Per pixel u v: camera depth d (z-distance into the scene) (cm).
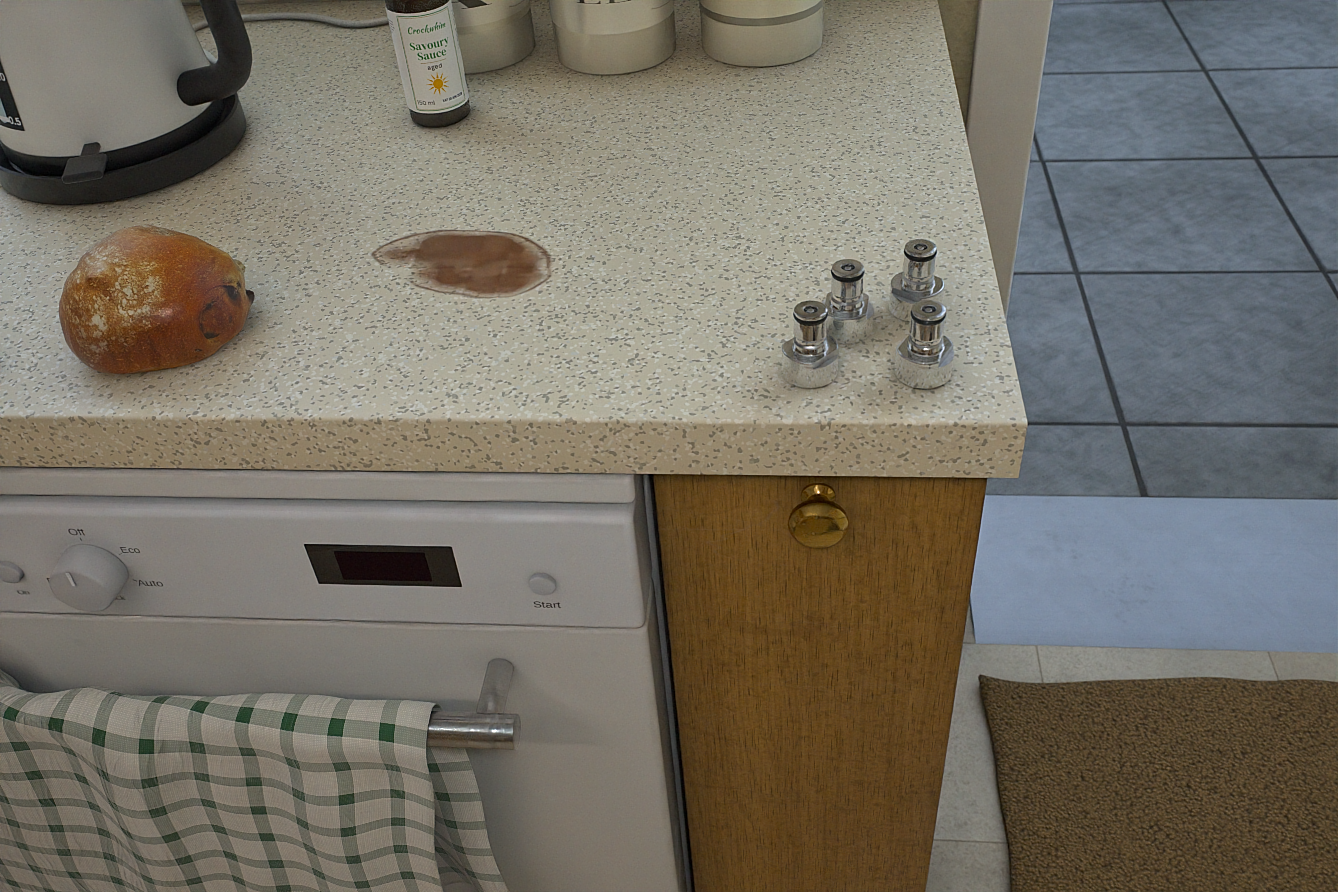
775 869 96.7
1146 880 136.0
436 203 80.5
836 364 62.7
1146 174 257.6
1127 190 253.0
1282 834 139.3
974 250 72.0
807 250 73.1
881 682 79.7
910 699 80.6
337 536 69.4
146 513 69.6
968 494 67.8
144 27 80.6
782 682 80.6
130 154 83.0
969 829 142.9
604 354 66.3
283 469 66.3
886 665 78.4
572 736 81.3
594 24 91.8
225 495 68.8
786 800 90.0
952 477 67.0
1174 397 200.5
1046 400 202.2
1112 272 230.3
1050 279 229.5
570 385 64.4
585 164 83.4
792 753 85.9
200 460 66.3
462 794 80.4
